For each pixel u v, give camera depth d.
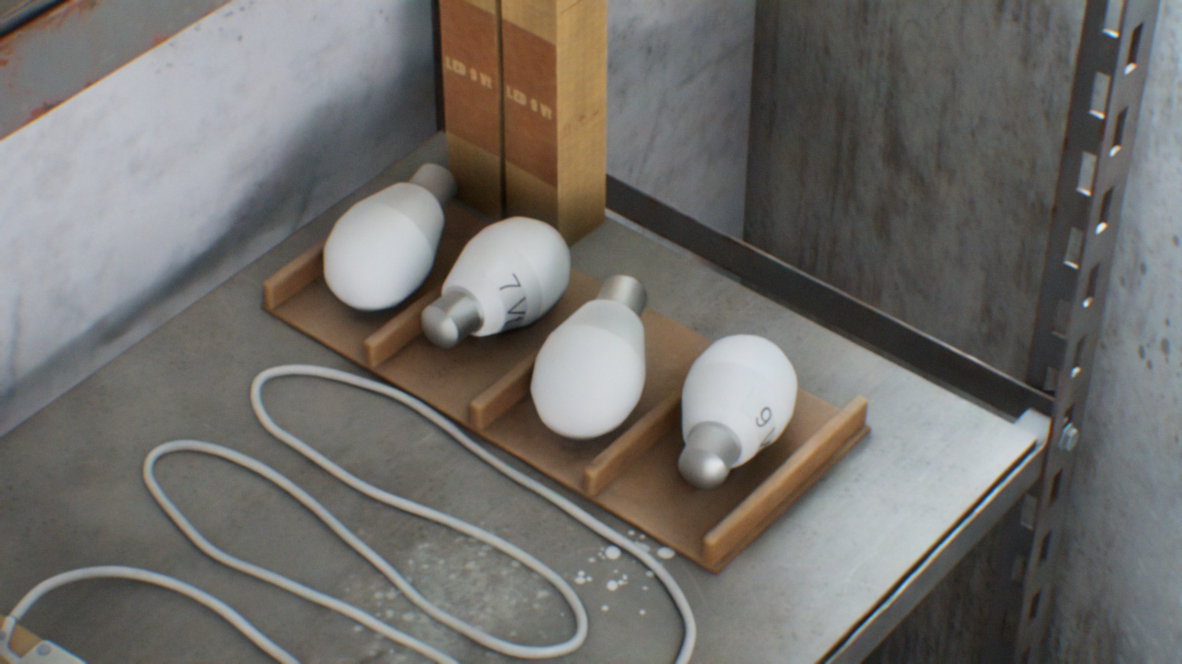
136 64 1.371
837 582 1.280
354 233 1.400
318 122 1.524
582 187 1.462
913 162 1.683
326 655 1.243
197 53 1.407
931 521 1.313
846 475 1.339
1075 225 1.315
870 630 1.270
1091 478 1.538
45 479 1.335
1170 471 1.438
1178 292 1.380
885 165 1.729
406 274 1.405
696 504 1.316
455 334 1.363
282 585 1.273
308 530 1.307
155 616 1.262
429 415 1.367
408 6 1.546
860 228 1.800
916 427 1.366
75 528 1.308
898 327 1.439
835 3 1.747
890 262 1.762
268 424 1.360
